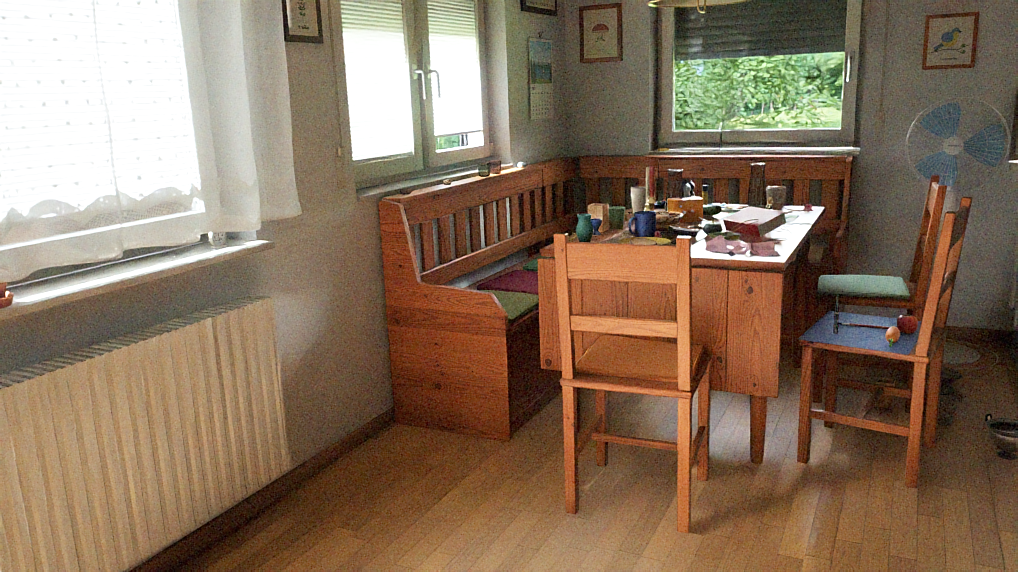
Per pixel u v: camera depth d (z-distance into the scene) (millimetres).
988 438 2957
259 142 2550
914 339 2675
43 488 1839
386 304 3186
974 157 3551
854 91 4146
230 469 2357
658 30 4568
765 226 2998
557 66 4592
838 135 4224
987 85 3806
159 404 2107
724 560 2264
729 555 2287
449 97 3772
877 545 2308
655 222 3025
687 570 2224
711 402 3391
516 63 4126
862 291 3203
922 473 2716
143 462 2082
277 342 2486
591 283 2847
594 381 2408
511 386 3116
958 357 3751
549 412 3353
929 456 2835
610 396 3501
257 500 2627
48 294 1922
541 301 2951
